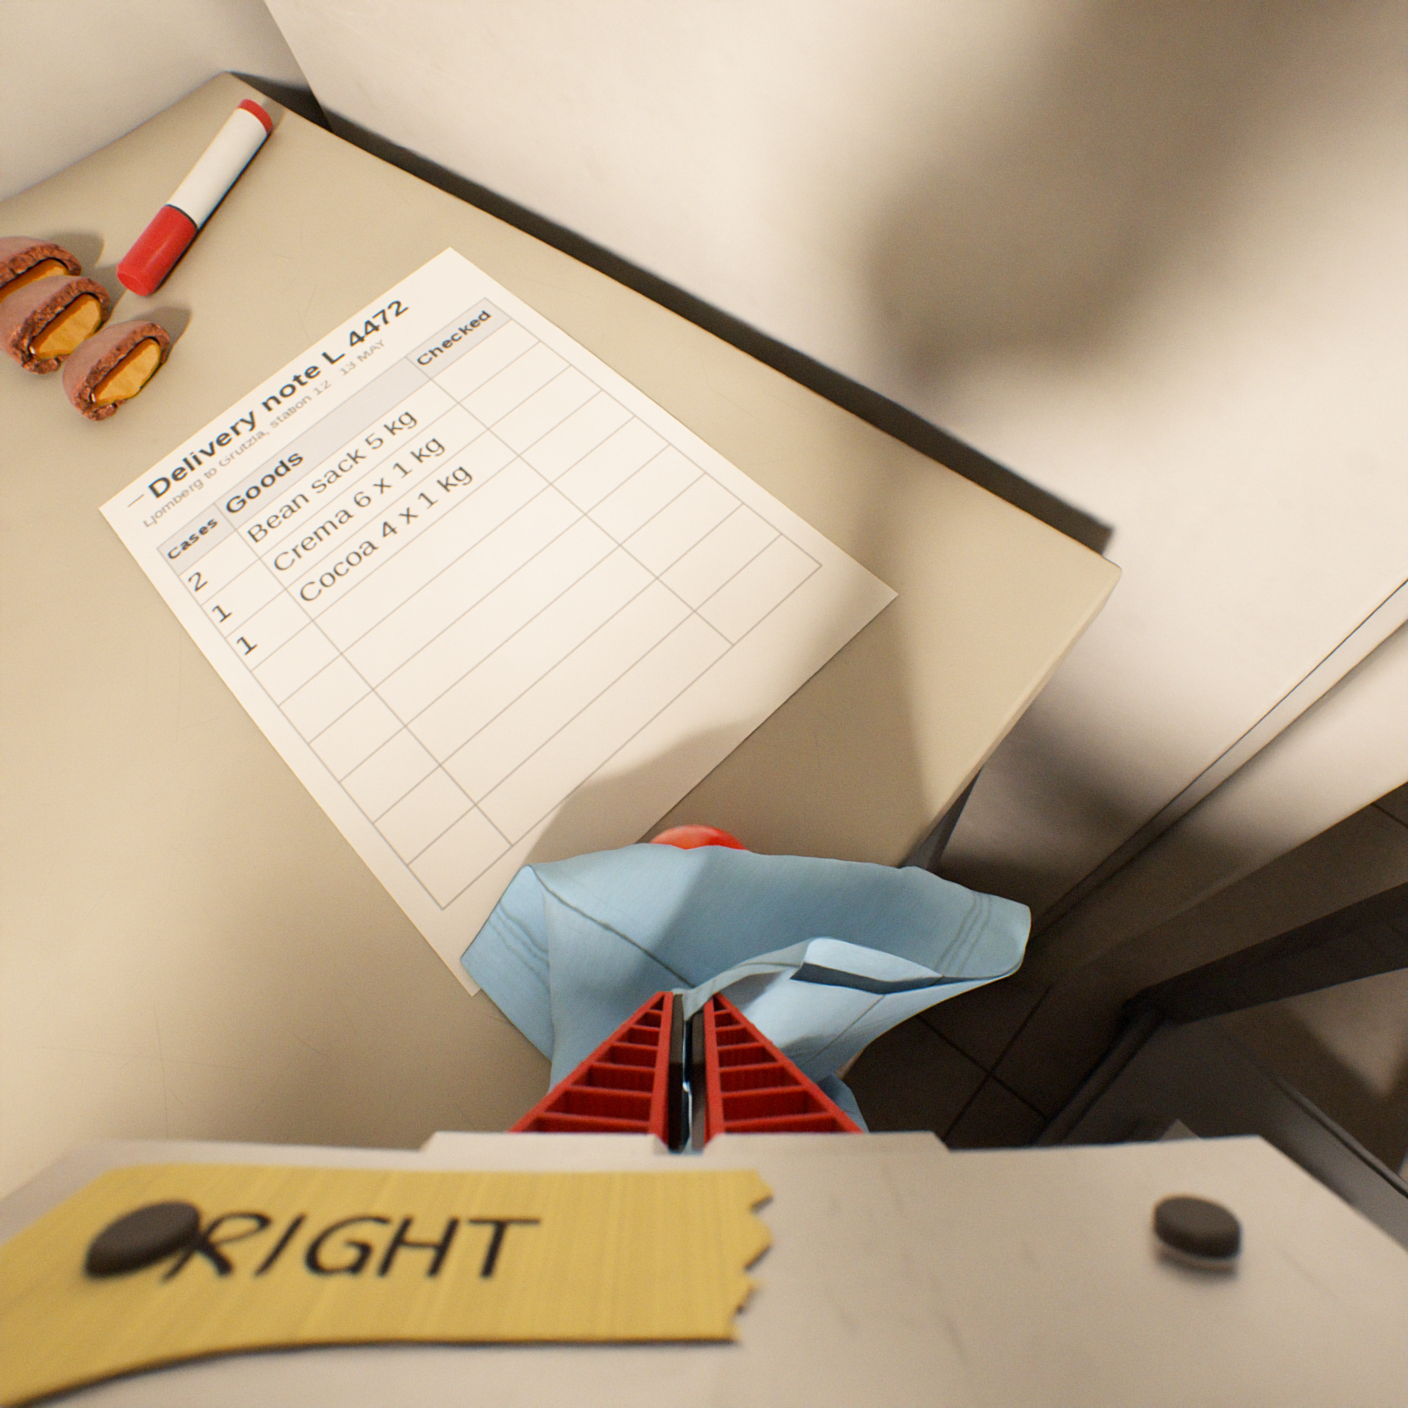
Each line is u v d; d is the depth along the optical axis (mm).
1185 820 534
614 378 401
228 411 417
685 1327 53
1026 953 969
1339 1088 1052
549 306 424
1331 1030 1079
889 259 345
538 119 418
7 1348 53
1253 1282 58
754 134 339
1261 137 224
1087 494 372
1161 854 578
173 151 505
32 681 369
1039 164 271
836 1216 67
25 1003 314
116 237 479
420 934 312
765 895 271
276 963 312
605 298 422
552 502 378
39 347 433
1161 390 307
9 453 423
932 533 356
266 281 453
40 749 356
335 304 440
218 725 352
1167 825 567
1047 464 375
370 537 379
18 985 317
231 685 357
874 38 273
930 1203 69
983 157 282
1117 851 646
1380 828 1168
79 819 341
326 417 409
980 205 298
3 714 364
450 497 384
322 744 344
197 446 410
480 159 479
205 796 340
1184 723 449
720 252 410
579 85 381
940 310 348
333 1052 299
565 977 289
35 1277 58
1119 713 483
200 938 318
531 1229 63
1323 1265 60
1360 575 306
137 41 506
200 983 312
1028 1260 61
